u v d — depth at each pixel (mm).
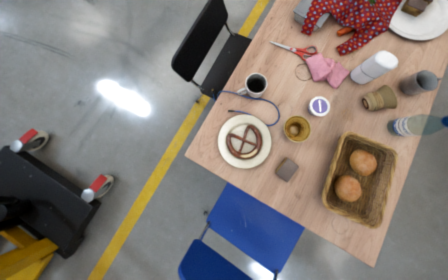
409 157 828
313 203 802
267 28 984
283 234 1033
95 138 1629
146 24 1853
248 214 1060
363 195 797
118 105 1685
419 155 1516
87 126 1653
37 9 1932
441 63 915
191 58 1011
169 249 1429
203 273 767
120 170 1565
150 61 1767
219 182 1522
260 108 896
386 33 958
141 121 1648
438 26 949
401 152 834
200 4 1881
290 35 972
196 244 882
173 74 1732
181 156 1574
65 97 1718
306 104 893
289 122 816
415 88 817
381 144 773
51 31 1871
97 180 1403
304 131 807
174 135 1613
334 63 909
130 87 1718
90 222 1487
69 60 1796
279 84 918
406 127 750
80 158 1596
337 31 948
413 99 882
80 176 1564
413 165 1502
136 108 1674
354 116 874
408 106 876
